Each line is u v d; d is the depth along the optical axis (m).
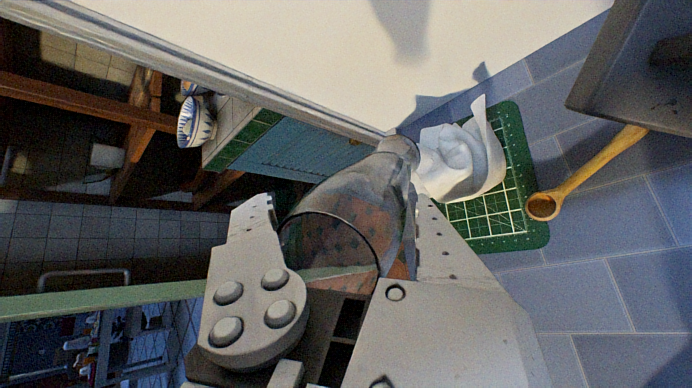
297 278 0.065
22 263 1.158
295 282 0.064
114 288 0.702
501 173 0.326
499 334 0.053
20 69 1.146
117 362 5.341
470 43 0.313
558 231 0.304
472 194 0.337
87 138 1.428
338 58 0.305
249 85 0.310
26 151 1.264
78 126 1.418
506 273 0.335
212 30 0.252
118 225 1.408
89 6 0.218
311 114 0.359
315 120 0.378
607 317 0.270
